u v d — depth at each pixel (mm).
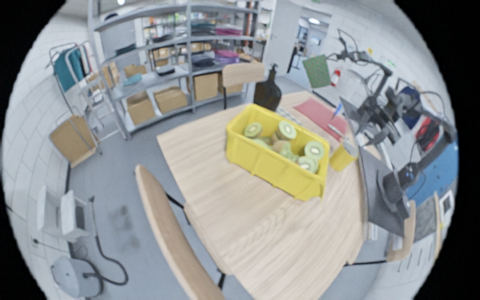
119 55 738
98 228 769
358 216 313
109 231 787
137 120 1354
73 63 692
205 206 324
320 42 6011
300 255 259
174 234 258
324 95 2461
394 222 235
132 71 1931
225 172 385
